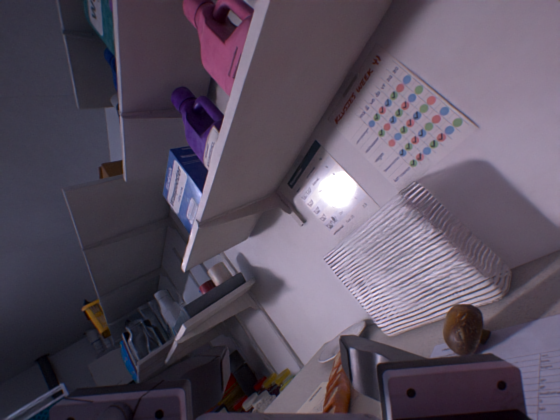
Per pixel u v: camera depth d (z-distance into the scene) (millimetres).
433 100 400
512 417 79
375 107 462
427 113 411
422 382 84
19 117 1265
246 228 792
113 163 970
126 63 563
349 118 502
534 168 350
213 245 724
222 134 391
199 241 637
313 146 583
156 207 1217
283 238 776
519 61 325
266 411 632
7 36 1030
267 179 602
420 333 429
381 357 122
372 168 507
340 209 592
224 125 380
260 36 285
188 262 704
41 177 1575
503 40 329
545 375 215
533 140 341
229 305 975
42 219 1820
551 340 240
